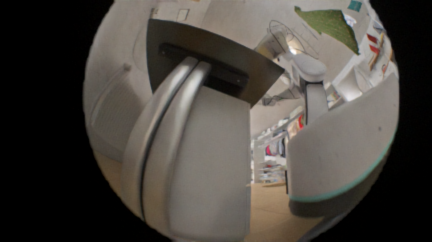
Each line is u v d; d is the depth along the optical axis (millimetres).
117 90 254
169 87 236
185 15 798
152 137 146
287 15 1266
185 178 181
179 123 195
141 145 112
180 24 289
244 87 528
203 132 305
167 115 189
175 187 145
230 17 1384
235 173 257
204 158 250
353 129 74
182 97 241
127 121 388
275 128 3537
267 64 429
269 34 448
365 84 1167
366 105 72
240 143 342
